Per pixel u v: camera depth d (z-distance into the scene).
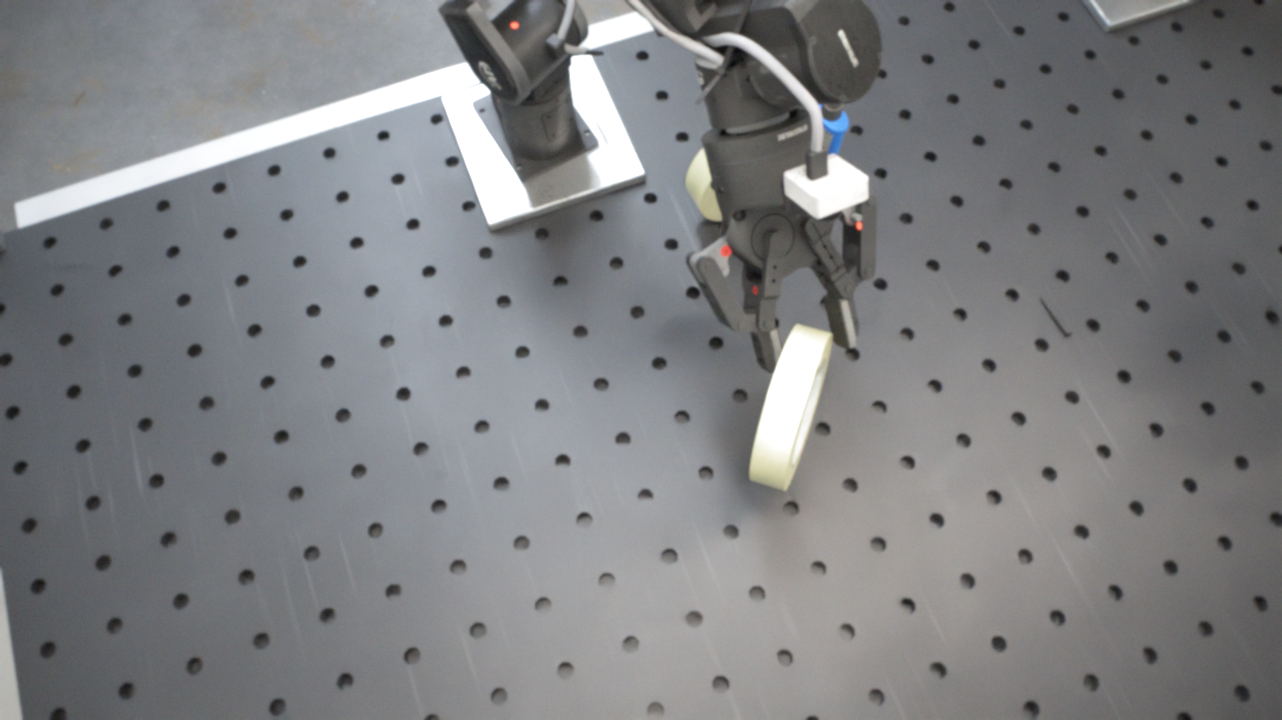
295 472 0.762
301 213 0.853
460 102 0.885
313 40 1.958
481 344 0.806
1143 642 0.717
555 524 0.748
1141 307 0.836
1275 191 0.872
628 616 0.722
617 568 0.736
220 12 1.986
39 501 0.751
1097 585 0.733
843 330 0.671
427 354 0.802
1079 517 0.754
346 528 0.745
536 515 0.751
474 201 0.859
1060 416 0.786
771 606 0.726
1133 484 0.764
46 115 1.884
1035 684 0.705
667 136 0.887
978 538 0.747
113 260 0.834
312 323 0.812
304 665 0.706
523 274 0.831
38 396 0.785
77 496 0.753
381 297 0.822
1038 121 0.898
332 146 0.881
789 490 0.760
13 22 1.975
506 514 0.751
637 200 0.861
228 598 0.724
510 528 0.747
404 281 0.828
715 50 0.574
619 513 0.752
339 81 1.919
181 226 0.847
